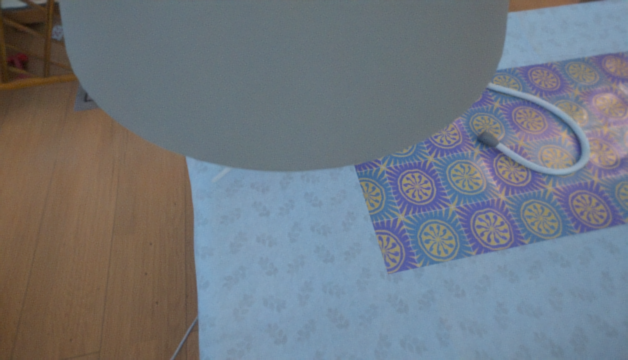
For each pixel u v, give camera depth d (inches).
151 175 29.77
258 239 11.63
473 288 10.93
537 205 12.47
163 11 4.03
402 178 12.96
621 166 13.42
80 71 6.03
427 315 10.47
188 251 26.33
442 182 12.90
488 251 11.54
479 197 12.47
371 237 11.76
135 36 4.44
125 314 23.93
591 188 12.86
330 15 3.87
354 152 5.33
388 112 5.02
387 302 10.67
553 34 17.57
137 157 30.71
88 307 24.12
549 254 11.55
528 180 13.02
